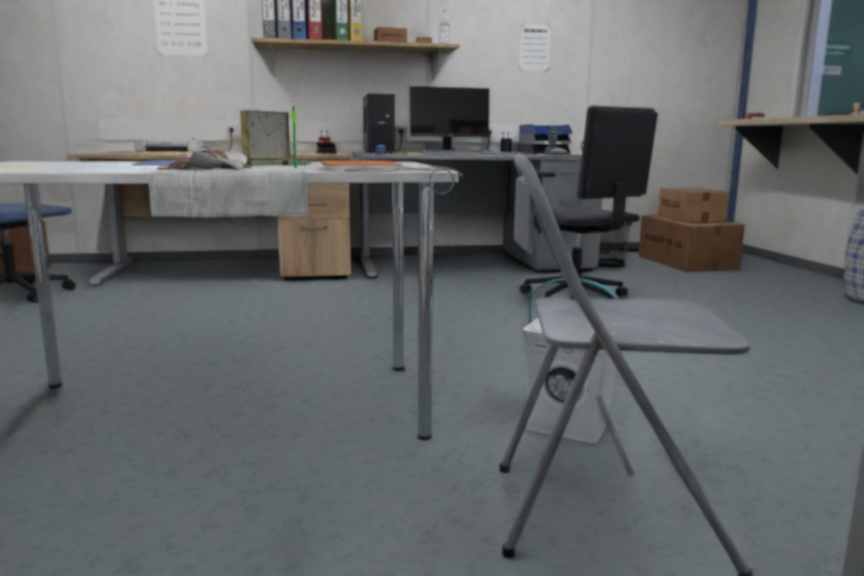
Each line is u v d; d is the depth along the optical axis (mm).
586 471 1684
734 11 4821
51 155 4255
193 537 1394
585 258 4179
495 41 4577
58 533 1404
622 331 1299
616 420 1992
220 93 4348
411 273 4153
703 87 4905
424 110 4333
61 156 4267
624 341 1234
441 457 1752
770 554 1351
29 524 1436
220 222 4524
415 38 4482
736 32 4857
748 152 4928
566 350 1804
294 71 4396
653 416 1220
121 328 2912
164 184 1534
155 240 4477
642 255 4765
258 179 1568
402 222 2298
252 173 1566
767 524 1457
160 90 4282
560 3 4596
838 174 4093
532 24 4595
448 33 4311
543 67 4669
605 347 1208
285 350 2627
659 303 1525
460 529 1429
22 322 2995
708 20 4802
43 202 4307
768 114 4701
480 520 1464
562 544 1379
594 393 1796
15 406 2063
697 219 4338
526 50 4623
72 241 4388
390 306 3330
